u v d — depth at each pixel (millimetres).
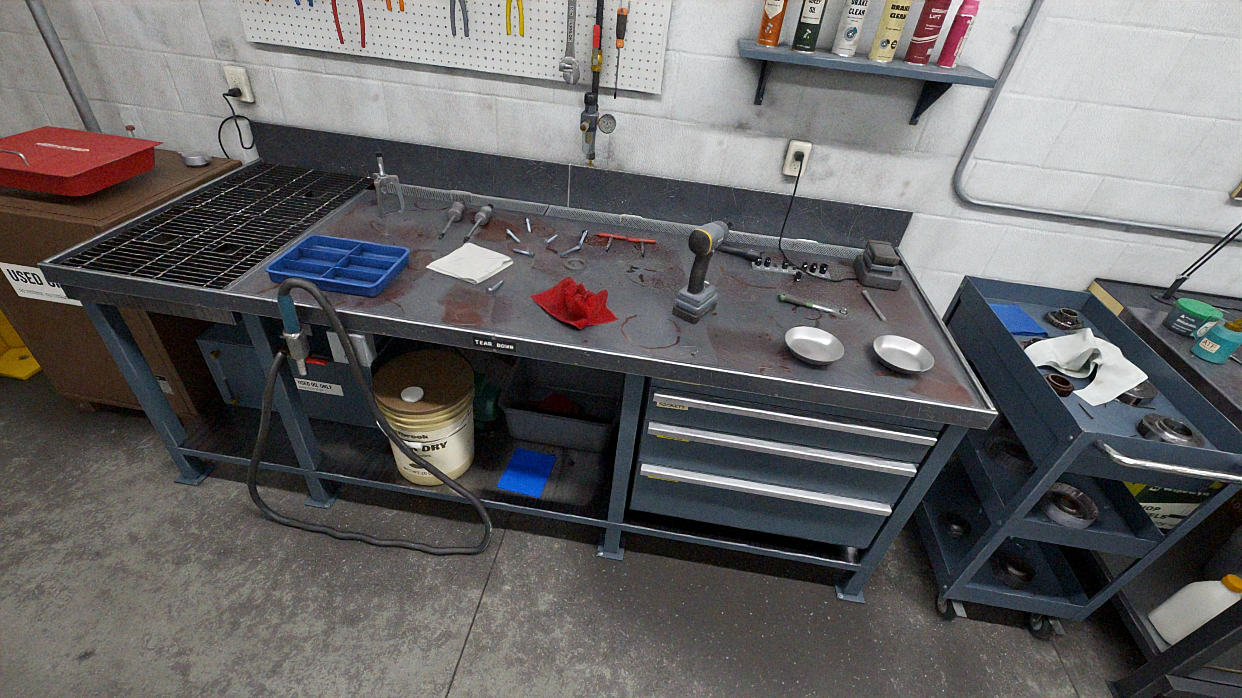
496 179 2060
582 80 1817
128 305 1498
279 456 1897
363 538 1856
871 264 1735
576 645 1662
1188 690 1519
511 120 1949
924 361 1430
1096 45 1596
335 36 1841
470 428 1841
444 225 1846
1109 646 1812
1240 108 1638
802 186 1946
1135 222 1848
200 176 1981
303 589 1723
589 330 1440
